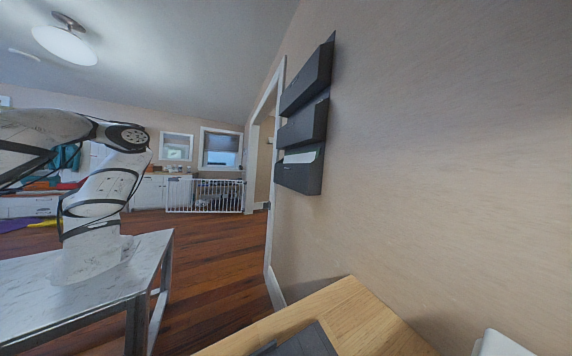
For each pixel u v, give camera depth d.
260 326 0.203
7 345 0.256
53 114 0.313
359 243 0.304
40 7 0.780
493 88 0.160
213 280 0.852
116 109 2.065
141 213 1.871
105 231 0.422
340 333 0.199
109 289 0.361
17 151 0.274
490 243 0.155
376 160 0.281
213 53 1.049
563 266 0.122
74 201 0.354
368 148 0.299
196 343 0.552
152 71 1.294
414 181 0.222
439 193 0.195
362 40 0.332
